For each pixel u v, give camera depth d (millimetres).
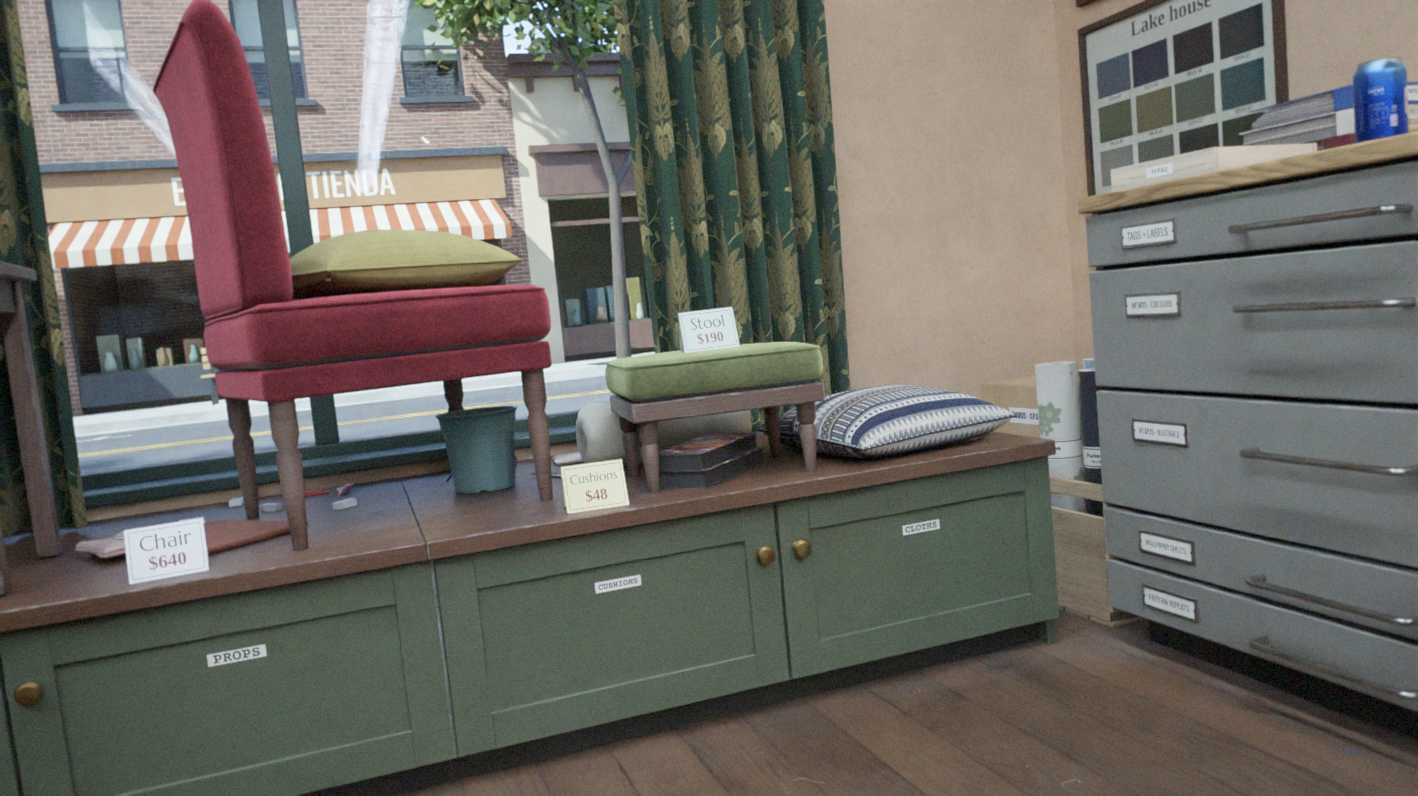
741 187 2478
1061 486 2190
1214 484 1717
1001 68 2868
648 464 1805
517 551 1648
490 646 1649
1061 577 2226
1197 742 1565
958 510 1939
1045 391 2258
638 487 1889
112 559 1685
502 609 1652
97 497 2141
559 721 1686
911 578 1911
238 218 1547
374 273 1711
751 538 1787
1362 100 1466
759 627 1801
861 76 2721
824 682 1907
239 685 1524
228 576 1484
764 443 2316
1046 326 2964
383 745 1592
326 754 1564
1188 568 1795
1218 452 1701
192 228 1859
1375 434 1435
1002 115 2877
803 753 1658
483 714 1643
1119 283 1870
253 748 1535
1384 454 1426
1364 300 1386
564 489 1709
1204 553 1756
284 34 2342
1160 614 1873
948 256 2840
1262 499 1629
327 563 1529
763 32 2427
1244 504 1664
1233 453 1672
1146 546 1880
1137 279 1826
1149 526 1872
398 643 1599
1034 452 1956
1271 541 1634
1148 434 1842
